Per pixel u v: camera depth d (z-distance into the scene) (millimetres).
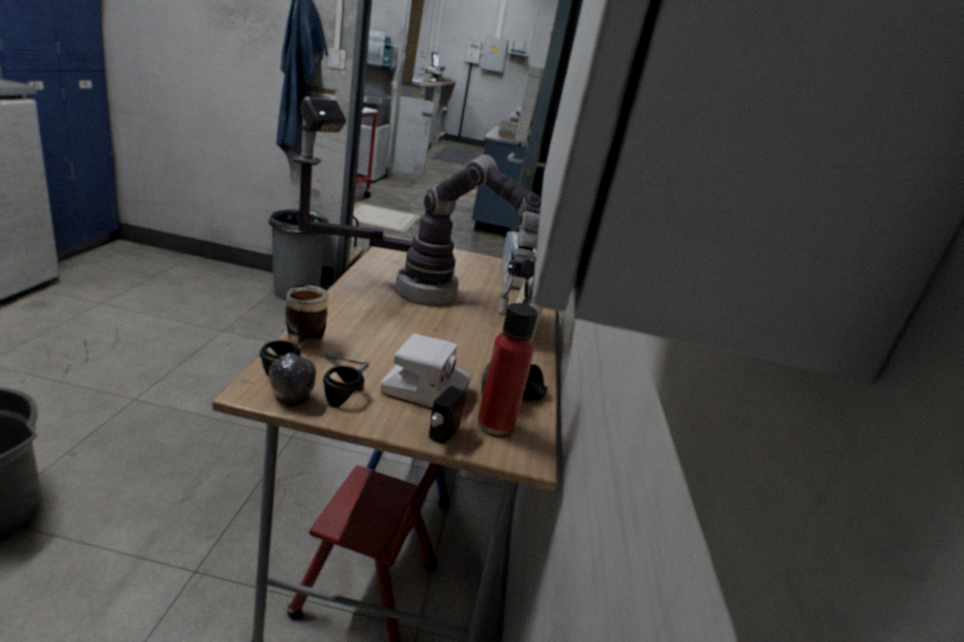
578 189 230
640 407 593
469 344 1314
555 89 2692
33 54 2519
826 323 236
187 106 2986
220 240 3267
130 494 1665
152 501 1655
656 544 461
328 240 3168
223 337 2553
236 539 1585
